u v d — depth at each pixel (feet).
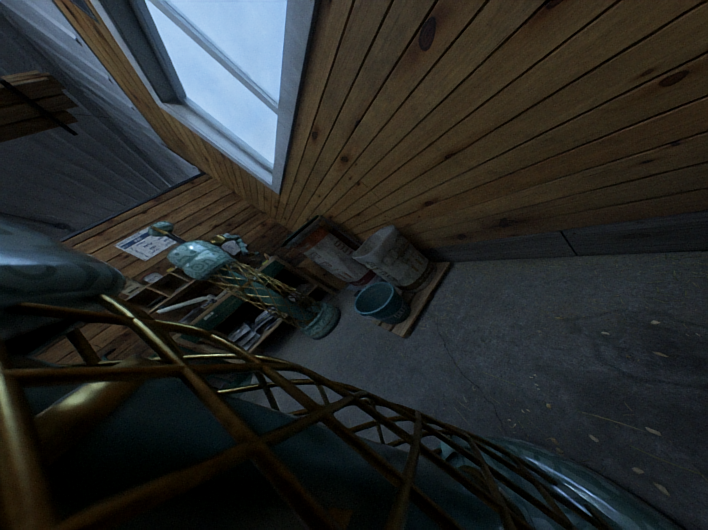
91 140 6.528
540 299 2.017
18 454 0.177
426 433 1.126
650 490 0.956
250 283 3.782
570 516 0.803
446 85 1.415
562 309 1.817
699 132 1.056
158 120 4.582
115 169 7.950
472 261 3.196
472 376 1.857
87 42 3.239
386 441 1.891
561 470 0.912
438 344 2.373
